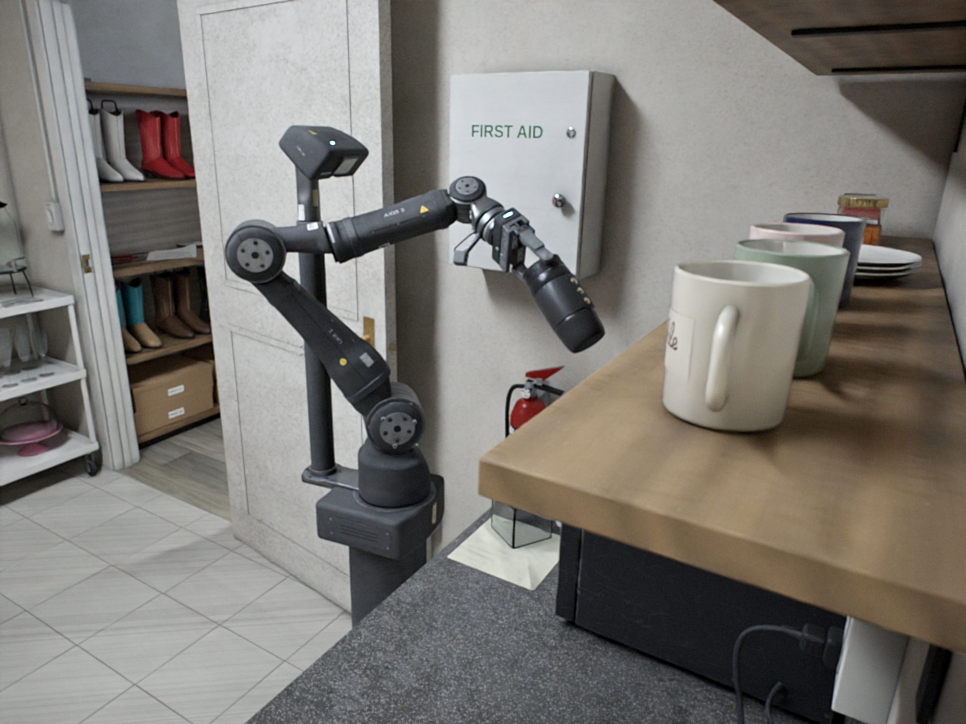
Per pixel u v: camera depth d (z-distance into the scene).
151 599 2.377
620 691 0.855
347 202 1.845
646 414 0.450
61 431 3.331
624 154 1.602
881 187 1.354
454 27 1.746
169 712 1.920
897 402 0.480
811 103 1.380
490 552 1.130
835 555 0.302
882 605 0.290
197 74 2.157
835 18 0.701
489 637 0.941
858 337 0.638
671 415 0.449
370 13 1.638
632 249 1.651
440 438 2.127
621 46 1.544
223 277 2.329
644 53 1.522
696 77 1.479
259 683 2.025
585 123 1.481
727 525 0.323
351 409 2.045
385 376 1.311
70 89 2.765
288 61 1.867
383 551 1.351
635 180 1.604
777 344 0.404
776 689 0.806
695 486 0.359
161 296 3.606
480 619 0.975
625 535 0.348
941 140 1.286
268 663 2.102
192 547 2.673
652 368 0.540
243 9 1.938
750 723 0.813
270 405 2.332
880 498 0.351
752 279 0.461
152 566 2.554
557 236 1.583
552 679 0.871
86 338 3.054
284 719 0.804
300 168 1.212
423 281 2.005
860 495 0.353
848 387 0.508
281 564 2.537
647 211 1.608
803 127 1.398
